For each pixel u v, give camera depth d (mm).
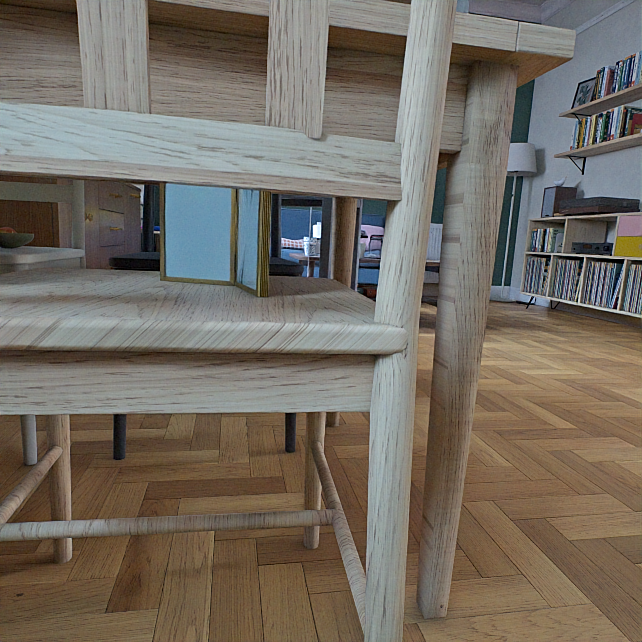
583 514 934
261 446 1164
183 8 437
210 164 275
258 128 278
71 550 733
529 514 924
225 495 936
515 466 1127
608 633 643
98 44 250
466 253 561
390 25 466
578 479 1078
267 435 1230
